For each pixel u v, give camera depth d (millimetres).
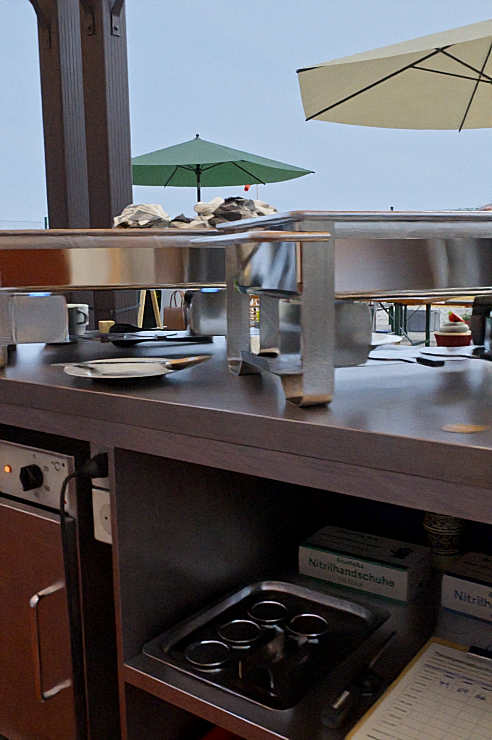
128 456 1029
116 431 999
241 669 1008
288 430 804
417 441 712
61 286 1221
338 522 1563
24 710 1282
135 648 1074
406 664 1042
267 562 1347
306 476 817
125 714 1068
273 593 1268
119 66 1898
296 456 822
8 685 1303
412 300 4878
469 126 6064
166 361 1063
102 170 1911
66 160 2017
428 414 816
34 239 1188
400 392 951
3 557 1255
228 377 1091
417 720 910
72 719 1198
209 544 1199
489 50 4962
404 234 858
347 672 1025
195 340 1549
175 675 1024
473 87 5474
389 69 4898
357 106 5479
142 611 1080
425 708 934
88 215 2096
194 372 1144
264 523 1328
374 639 1112
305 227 816
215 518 1207
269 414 829
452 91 5467
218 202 1499
